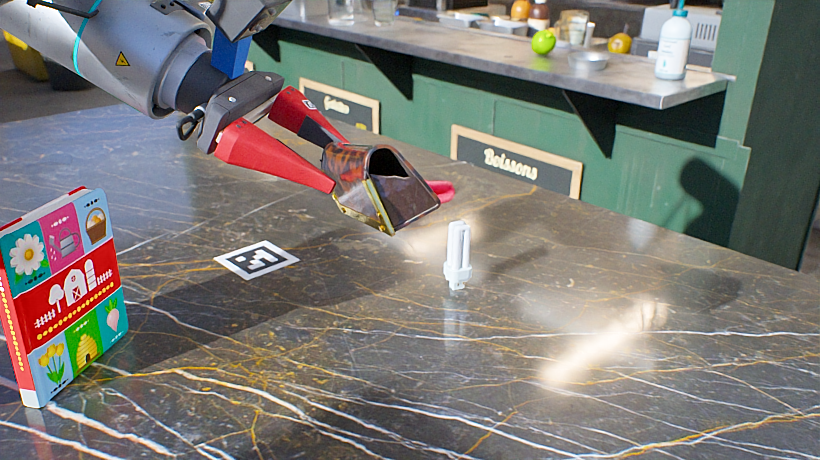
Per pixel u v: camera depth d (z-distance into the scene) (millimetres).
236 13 553
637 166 1936
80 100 5285
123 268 1075
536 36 1873
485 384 821
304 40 2971
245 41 598
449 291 1020
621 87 1572
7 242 700
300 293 1010
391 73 2453
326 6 2578
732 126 1704
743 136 1691
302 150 1610
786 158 1952
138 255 1115
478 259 1115
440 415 769
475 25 2376
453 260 997
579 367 853
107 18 573
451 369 847
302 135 662
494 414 772
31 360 749
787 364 864
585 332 925
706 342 906
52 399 788
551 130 2126
